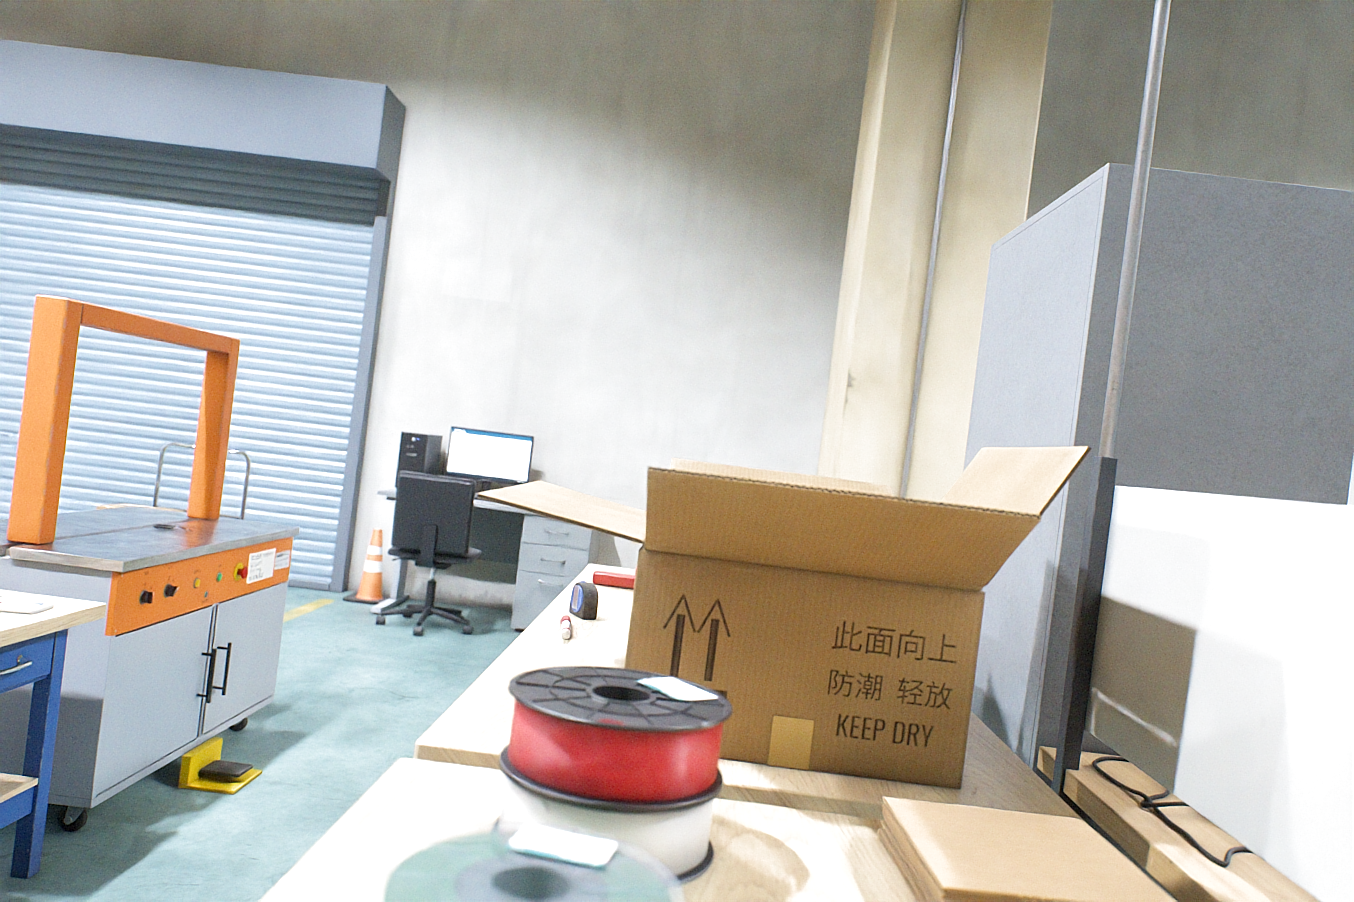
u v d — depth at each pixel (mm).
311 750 3485
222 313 6537
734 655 1162
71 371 2672
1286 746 974
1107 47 6473
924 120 4548
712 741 844
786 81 6513
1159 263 1574
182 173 6567
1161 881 1141
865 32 6502
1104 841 924
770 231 6519
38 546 2613
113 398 6545
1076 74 6477
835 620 1159
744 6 6517
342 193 6549
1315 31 6447
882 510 1005
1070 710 1450
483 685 1362
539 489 1448
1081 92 6477
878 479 4559
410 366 6568
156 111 6170
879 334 4556
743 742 1162
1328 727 916
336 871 767
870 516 1020
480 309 6557
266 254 6548
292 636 5120
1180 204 1573
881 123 4553
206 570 3029
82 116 6179
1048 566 1620
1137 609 1329
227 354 3540
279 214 6553
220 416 3541
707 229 6527
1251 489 1573
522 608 5877
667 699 886
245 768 3120
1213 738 1106
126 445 6529
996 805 1121
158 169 6568
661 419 6538
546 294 6549
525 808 821
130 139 6196
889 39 4560
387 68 6563
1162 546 1281
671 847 815
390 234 6558
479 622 6065
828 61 6508
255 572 3374
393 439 6572
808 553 1120
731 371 6528
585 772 794
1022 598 1726
